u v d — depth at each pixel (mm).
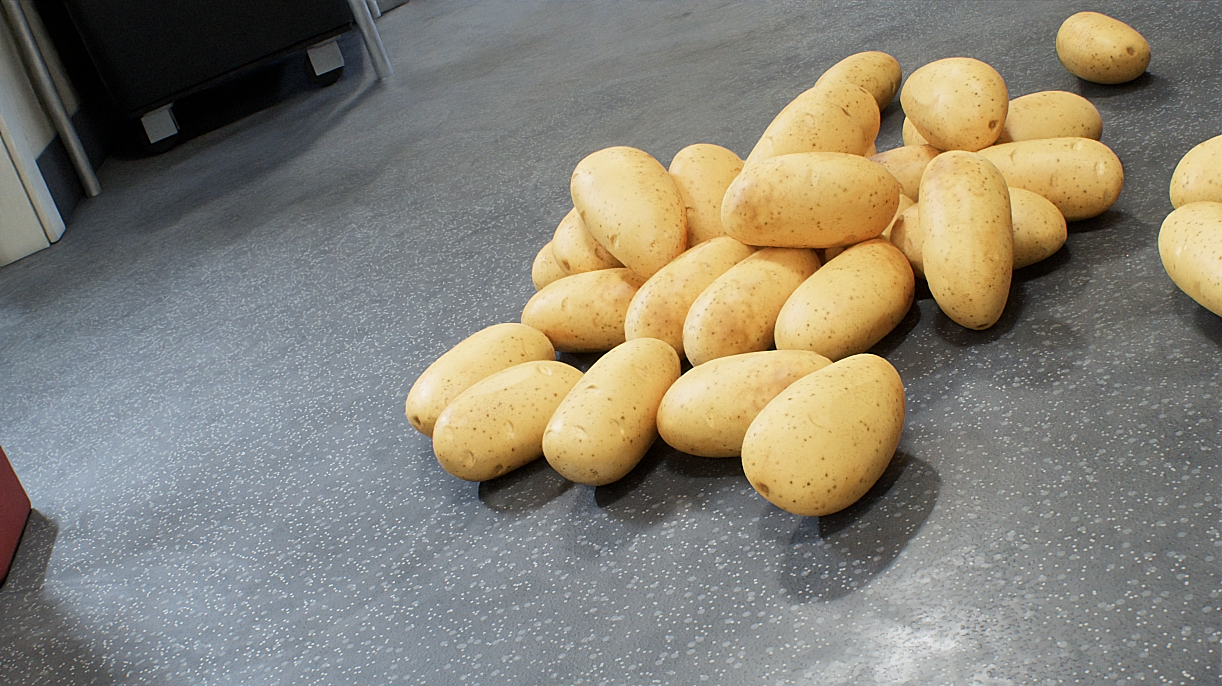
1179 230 817
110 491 1136
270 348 1314
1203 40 1243
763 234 939
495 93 1931
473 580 836
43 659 915
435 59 2291
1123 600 633
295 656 822
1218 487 680
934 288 890
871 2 1723
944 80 1016
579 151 1550
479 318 1207
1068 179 963
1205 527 657
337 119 2130
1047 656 618
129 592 964
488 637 778
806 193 920
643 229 1002
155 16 2266
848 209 922
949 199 882
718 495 833
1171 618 611
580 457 847
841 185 918
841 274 911
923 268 956
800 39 1672
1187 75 1179
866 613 690
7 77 2130
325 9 2317
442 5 2769
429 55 2340
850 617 691
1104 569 657
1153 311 852
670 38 1885
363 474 1011
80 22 2253
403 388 1126
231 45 2307
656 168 1037
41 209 2037
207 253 1694
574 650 742
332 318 1331
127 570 996
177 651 870
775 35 1725
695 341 940
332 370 1212
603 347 1040
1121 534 676
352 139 1973
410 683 761
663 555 795
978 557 699
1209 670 574
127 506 1098
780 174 928
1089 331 857
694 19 1941
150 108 2329
